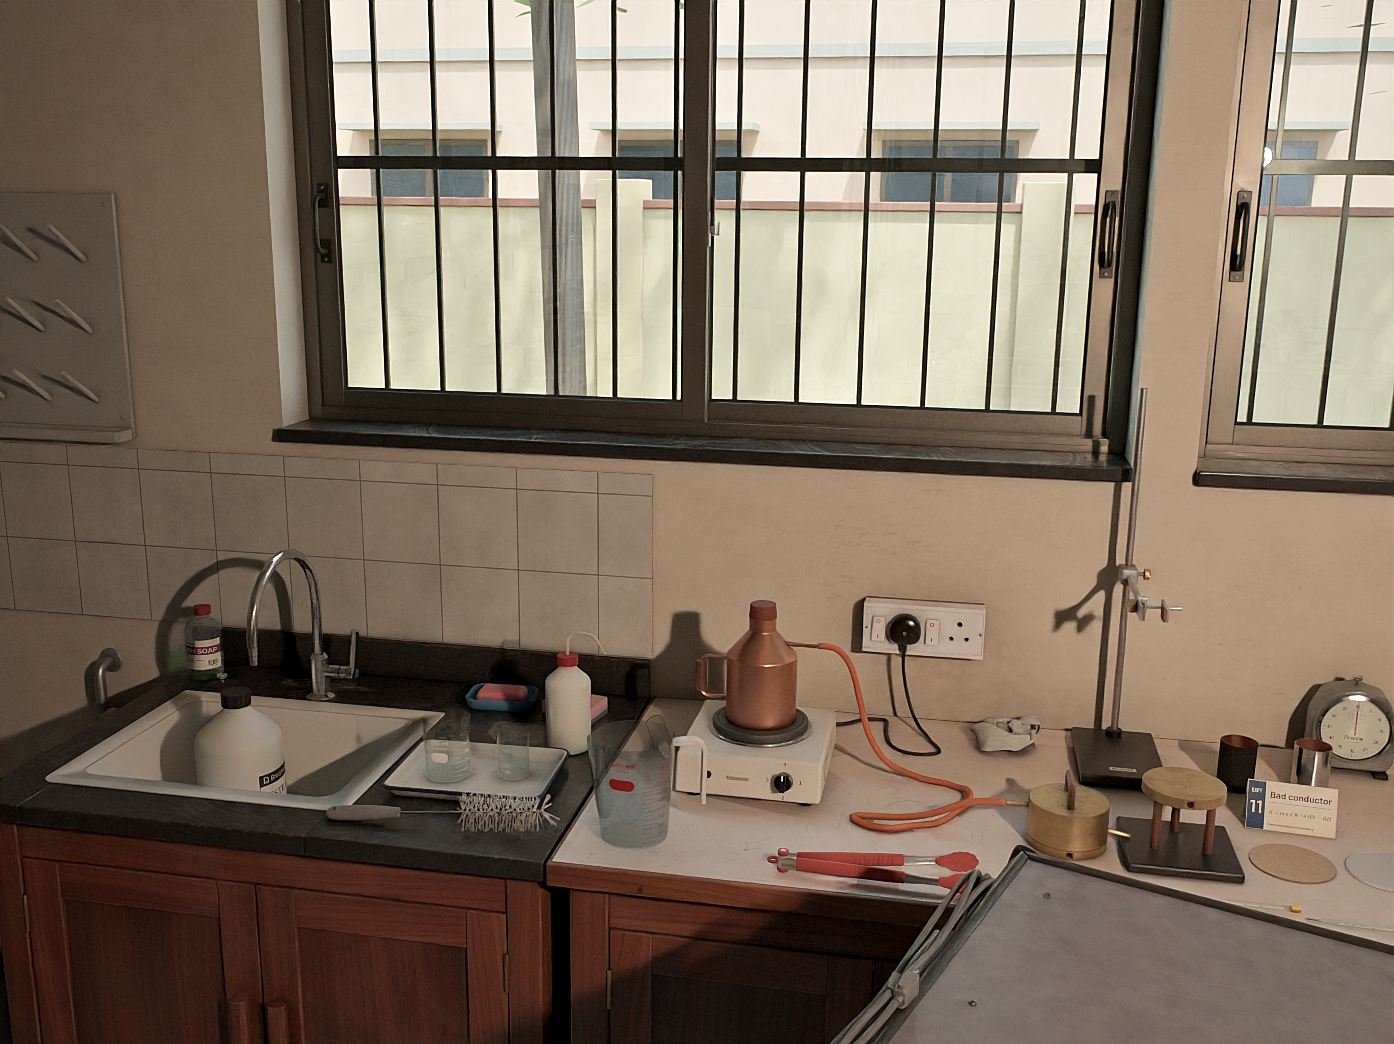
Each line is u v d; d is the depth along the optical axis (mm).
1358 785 2084
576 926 1853
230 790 2016
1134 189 2177
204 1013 2026
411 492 2432
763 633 2044
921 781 2070
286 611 2538
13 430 2504
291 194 2445
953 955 1240
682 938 1830
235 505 2509
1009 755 2183
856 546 2298
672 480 2337
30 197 2446
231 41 2318
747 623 2369
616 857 1829
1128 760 2119
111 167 2414
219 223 2397
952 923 1262
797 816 1957
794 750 2013
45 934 2043
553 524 2392
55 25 2375
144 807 1963
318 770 2360
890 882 1769
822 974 1799
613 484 2353
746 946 1812
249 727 2125
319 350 2526
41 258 2469
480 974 1905
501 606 2447
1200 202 2070
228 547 2532
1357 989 1198
